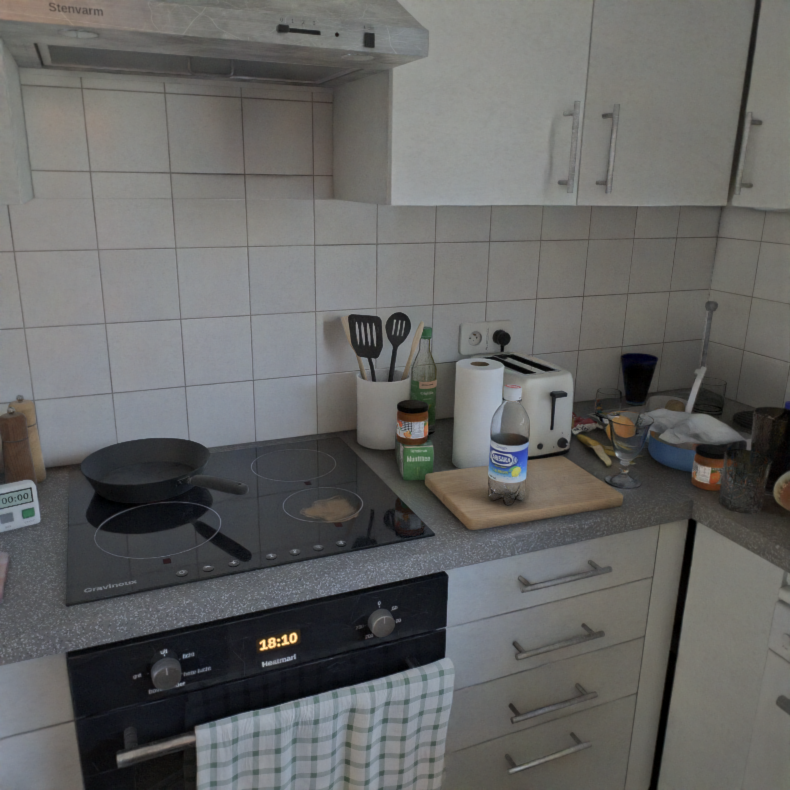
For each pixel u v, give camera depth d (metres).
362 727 1.150
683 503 1.410
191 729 1.110
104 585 1.079
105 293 1.468
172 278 1.511
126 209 1.441
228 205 1.515
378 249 1.673
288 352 1.655
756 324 1.973
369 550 1.206
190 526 1.264
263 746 1.092
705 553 1.459
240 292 1.575
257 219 1.547
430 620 1.237
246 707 1.138
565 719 1.506
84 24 0.928
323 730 1.126
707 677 1.487
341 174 1.539
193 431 1.617
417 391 1.712
